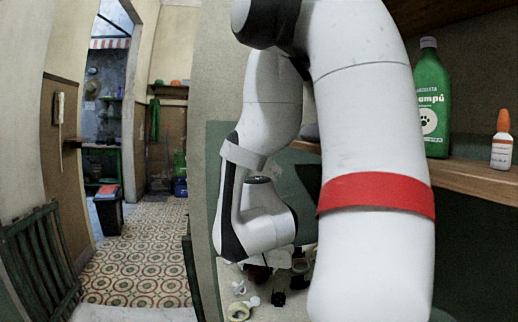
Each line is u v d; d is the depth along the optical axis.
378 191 0.144
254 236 0.353
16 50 0.400
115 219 1.643
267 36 0.223
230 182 0.326
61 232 0.741
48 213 0.650
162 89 3.127
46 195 0.779
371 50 0.162
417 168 0.156
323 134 0.200
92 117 2.641
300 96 0.350
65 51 0.900
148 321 0.835
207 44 0.616
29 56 0.497
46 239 0.598
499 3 0.224
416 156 0.159
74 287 0.707
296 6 0.193
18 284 0.307
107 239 1.540
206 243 0.664
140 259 1.416
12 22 0.326
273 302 0.470
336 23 0.174
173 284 1.235
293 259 0.691
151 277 1.241
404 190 0.142
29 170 0.565
